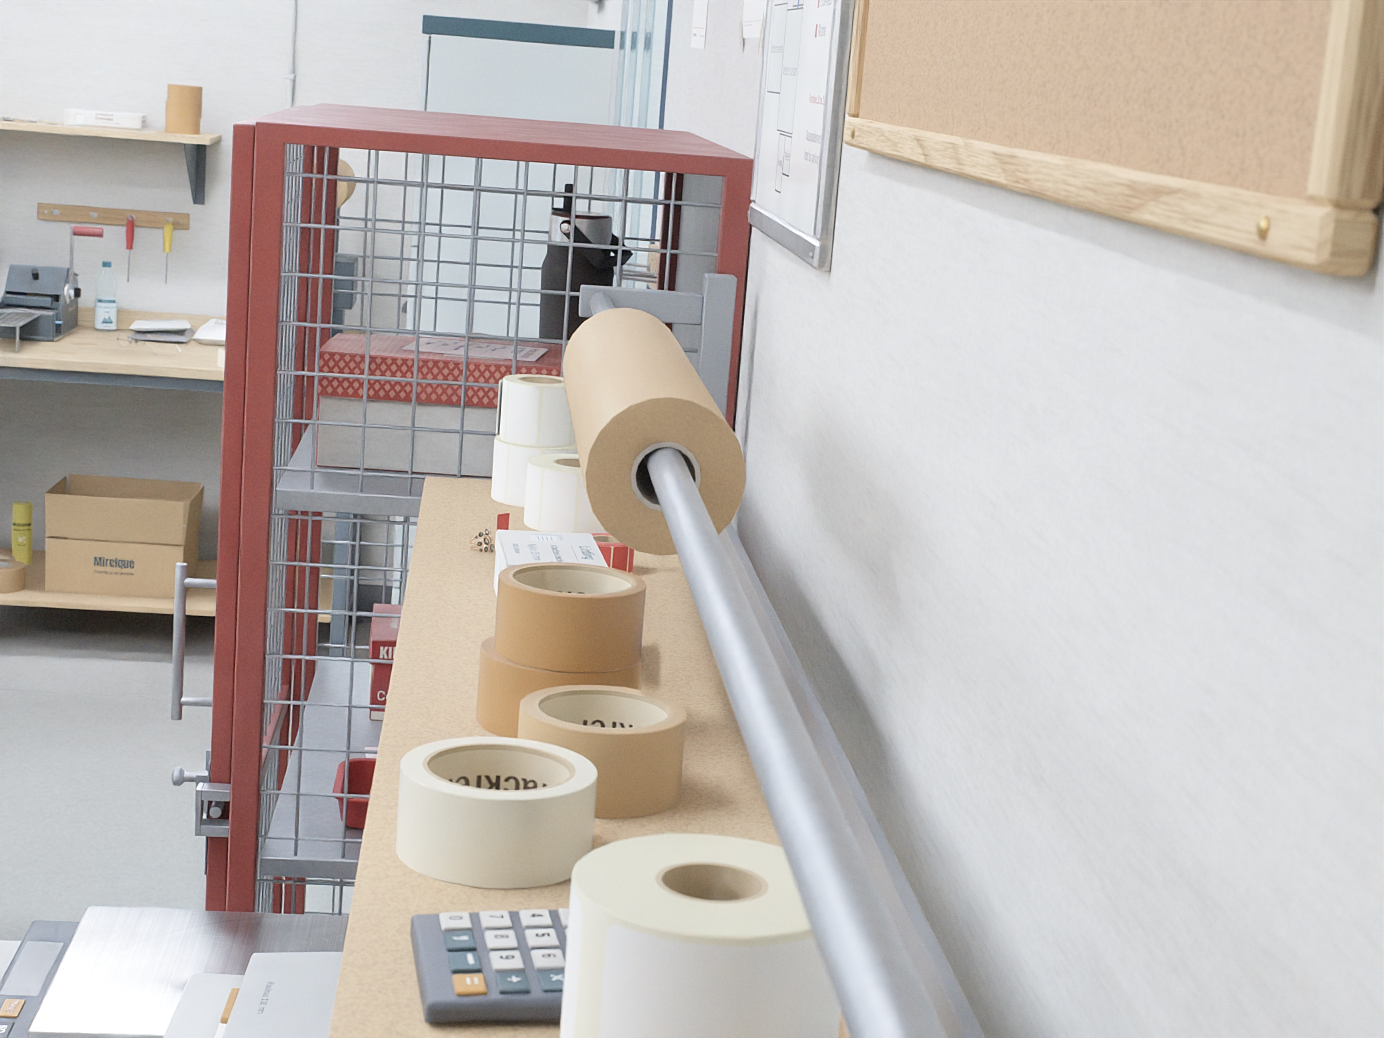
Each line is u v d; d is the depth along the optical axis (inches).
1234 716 30.00
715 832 48.40
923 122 51.82
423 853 44.45
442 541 74.73
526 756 47.12
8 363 241.89
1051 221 41.34
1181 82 32.45
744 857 35.25
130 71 264.90
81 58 264.10
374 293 118.25
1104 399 37.14
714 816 49.43
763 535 79.34
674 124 129.50
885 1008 21.22
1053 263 41.01
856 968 22.30
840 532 62.86
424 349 95.80
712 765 53.03
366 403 88.90
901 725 52.55
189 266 270.35
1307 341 28.16
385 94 268.01
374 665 111.26
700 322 84.75
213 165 268.05
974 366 47.06
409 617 64.47
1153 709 33.52
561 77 185.01
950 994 36.84
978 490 46.00
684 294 84.48
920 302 53.30
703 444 51.05
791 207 74.07
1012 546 42.84
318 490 89.32
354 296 257.09
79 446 273.83
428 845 44.33
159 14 263.80
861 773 57.37
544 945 39.96
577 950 33.36
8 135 265.25
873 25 59.57
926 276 52.76
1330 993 26.20
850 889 24.16
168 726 232.52
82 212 267.28
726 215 88.08
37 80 264.20
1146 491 34.52
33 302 256.28
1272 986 28.04
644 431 50.87
